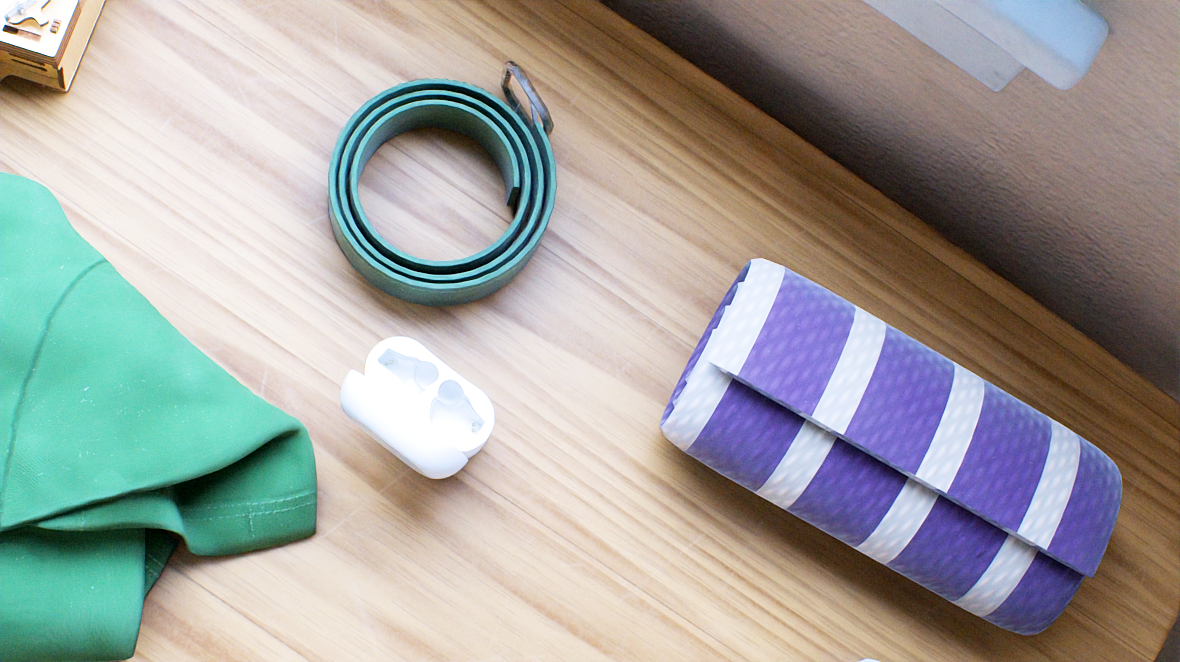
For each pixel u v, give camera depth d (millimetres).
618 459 747
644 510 744
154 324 677
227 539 703
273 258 741
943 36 689
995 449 698
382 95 733
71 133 738
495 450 739
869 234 791
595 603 731
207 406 675
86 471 651
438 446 664
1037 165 758
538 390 748
